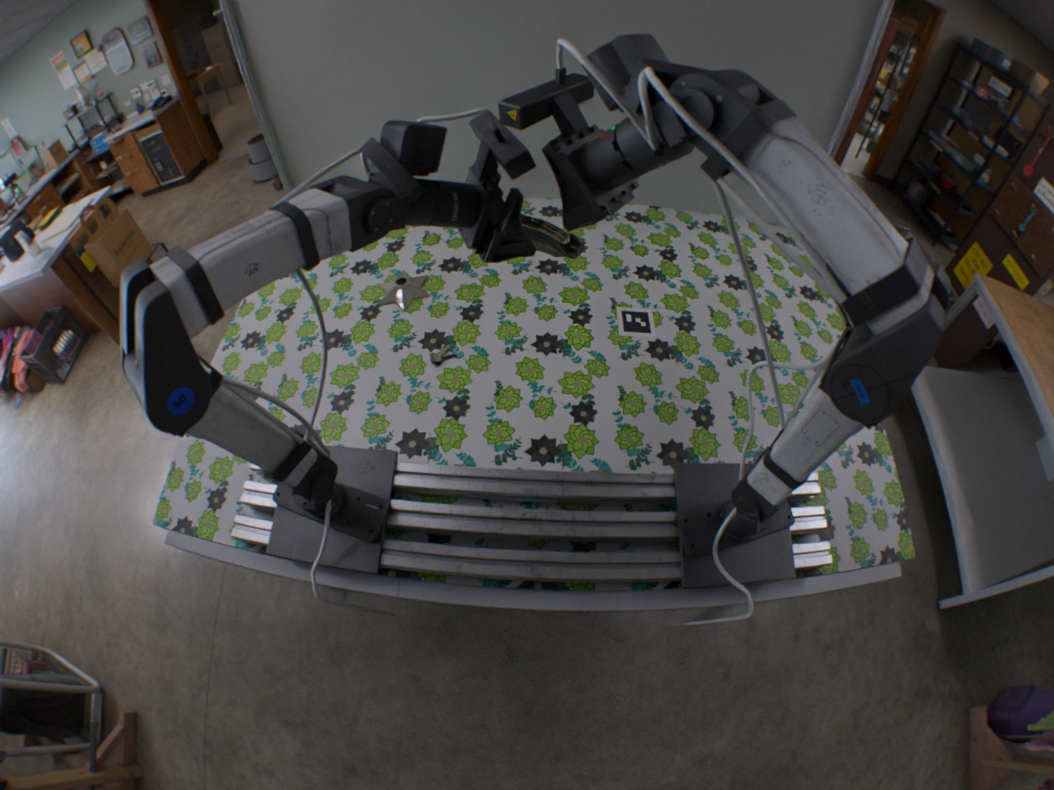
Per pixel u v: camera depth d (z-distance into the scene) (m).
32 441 1.657
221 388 0.325
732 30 0.628
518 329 0.846
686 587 0.550
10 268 1.394
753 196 1.002
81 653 1.079
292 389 0.778
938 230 2.615
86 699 0.963
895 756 0.914
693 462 0.699
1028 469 1.298
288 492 0.611
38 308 1.820
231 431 0.360
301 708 1.155
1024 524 1.147
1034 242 1.050
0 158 2.200
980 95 1.613
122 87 2.271
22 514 1.388
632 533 0.600
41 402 1.823
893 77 3.089
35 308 1.814
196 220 2.742
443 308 0.878
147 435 1.715
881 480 0.663
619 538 0.604
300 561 0.613
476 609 1.386
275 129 0.870
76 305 1.855
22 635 1.019
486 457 0.707
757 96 0.247
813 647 1.242
